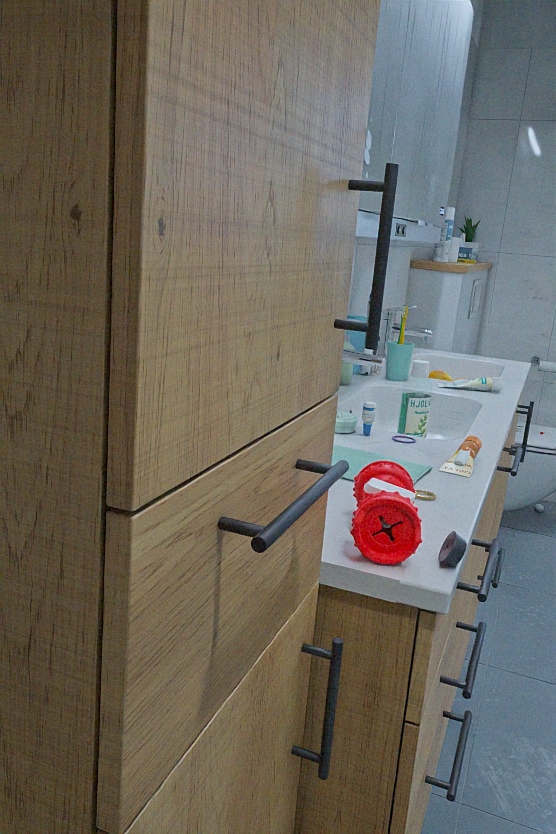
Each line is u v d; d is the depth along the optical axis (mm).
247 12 427
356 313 2149
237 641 589
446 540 850
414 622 799
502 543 3110
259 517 589
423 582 791
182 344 419
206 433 469
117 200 363
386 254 666
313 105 551
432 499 1043
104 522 409
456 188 3484
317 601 838
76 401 394
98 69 350
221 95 414
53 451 407
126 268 368
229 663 580
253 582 602
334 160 618
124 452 391
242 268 479
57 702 444
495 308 3592
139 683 439
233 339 484
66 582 422
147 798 477
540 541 3168
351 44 610
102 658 426
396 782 851
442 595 777
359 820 876
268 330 540
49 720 449
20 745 463
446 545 841
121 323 376
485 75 3406
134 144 353
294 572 710
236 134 439
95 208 366
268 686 690
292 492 661
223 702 587
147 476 406
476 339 3595
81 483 404
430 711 929
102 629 427
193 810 559
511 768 1774
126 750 438
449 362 2414
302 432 660
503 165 3453
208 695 548
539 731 1919
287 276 559
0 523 432
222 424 490
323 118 576
